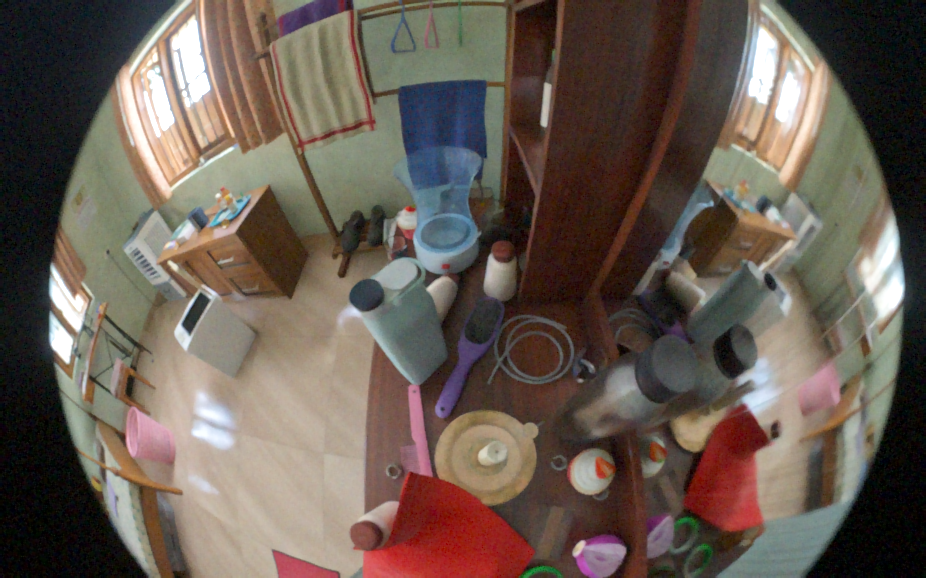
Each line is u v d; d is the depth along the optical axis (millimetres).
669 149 187
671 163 191
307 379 1140
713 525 106
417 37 714
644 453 250
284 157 1089
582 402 263
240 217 939
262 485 805
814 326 62
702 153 146
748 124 85
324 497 832
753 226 112
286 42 414
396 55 775
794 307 80
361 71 607
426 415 383
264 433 960
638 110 191
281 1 336
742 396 124
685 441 183
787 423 73
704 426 162
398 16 609
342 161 1201
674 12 81
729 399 138
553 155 248
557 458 342
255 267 1109
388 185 1377
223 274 1110
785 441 69
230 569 414
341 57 546
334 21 415
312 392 1105
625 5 96
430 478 296
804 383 65
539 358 433
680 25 92
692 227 182
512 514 298
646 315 271
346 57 551
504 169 1124
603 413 217
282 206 1363
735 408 129
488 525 275
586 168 259
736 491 99
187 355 1151
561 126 219
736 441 119
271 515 724
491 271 446
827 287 50
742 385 126
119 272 782
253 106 677
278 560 579
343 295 1420
